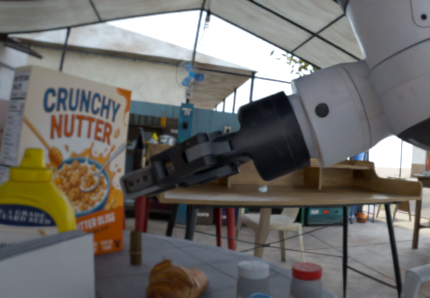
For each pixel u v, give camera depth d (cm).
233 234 199.4
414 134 22.6
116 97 51.7
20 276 17.4
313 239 356.6
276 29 425.4
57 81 40.0
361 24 22.7
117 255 48.6
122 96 53.0
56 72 39.7
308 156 28.5
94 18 350.2
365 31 22.5
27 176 24.7
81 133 44.6
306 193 146.9
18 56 450.9
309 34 417.9
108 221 49.3
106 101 49.5
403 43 20.5
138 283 39.8
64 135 41.5
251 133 26.8
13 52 435.8
